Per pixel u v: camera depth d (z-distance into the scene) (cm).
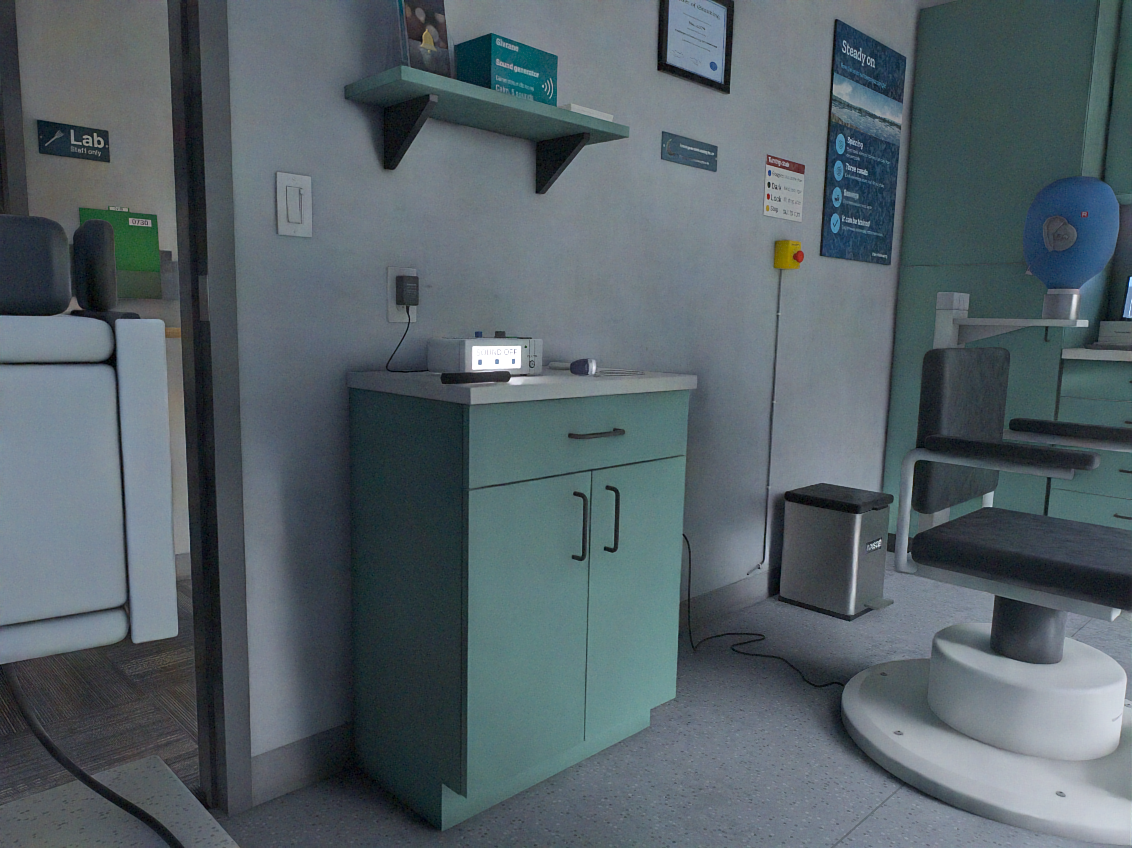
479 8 180.6
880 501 276.9
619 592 174.2
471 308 188.5
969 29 312.0
